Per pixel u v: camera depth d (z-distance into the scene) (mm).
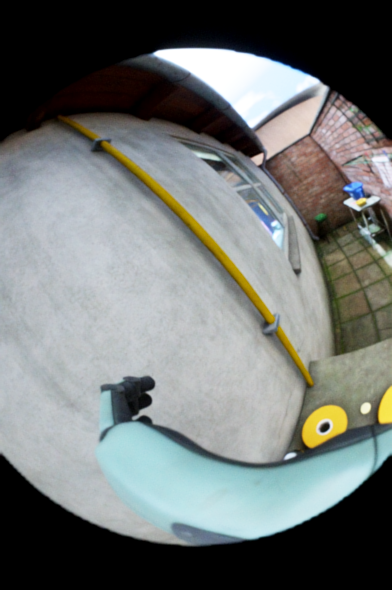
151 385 114
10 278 98
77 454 80
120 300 186
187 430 173
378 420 110
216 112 626
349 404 244
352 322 1085
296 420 344
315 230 2658
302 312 579
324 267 2019
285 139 2065
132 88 200
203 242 288
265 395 287
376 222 1252
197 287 269
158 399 171
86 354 141
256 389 276
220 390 228
